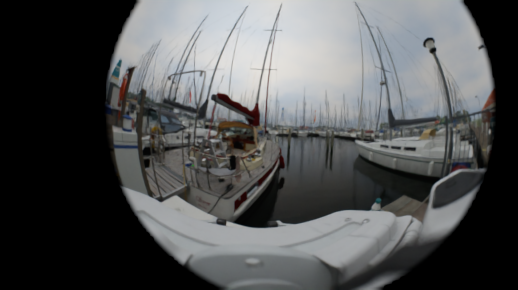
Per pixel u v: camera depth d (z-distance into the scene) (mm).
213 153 1563
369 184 3230
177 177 892
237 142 5141
